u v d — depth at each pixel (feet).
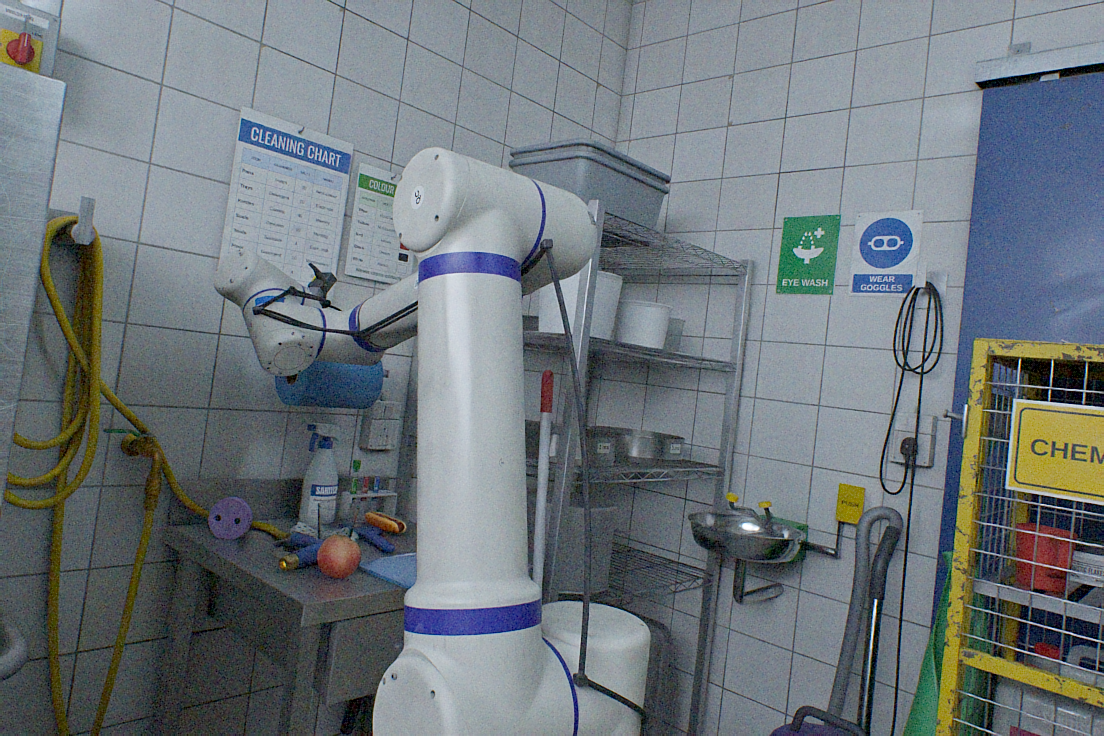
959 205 6.506
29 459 4.949
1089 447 4.130
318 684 4.561
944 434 6.374
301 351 4.385
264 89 5.952
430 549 2.804
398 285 4.237
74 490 4.863
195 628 5.801
